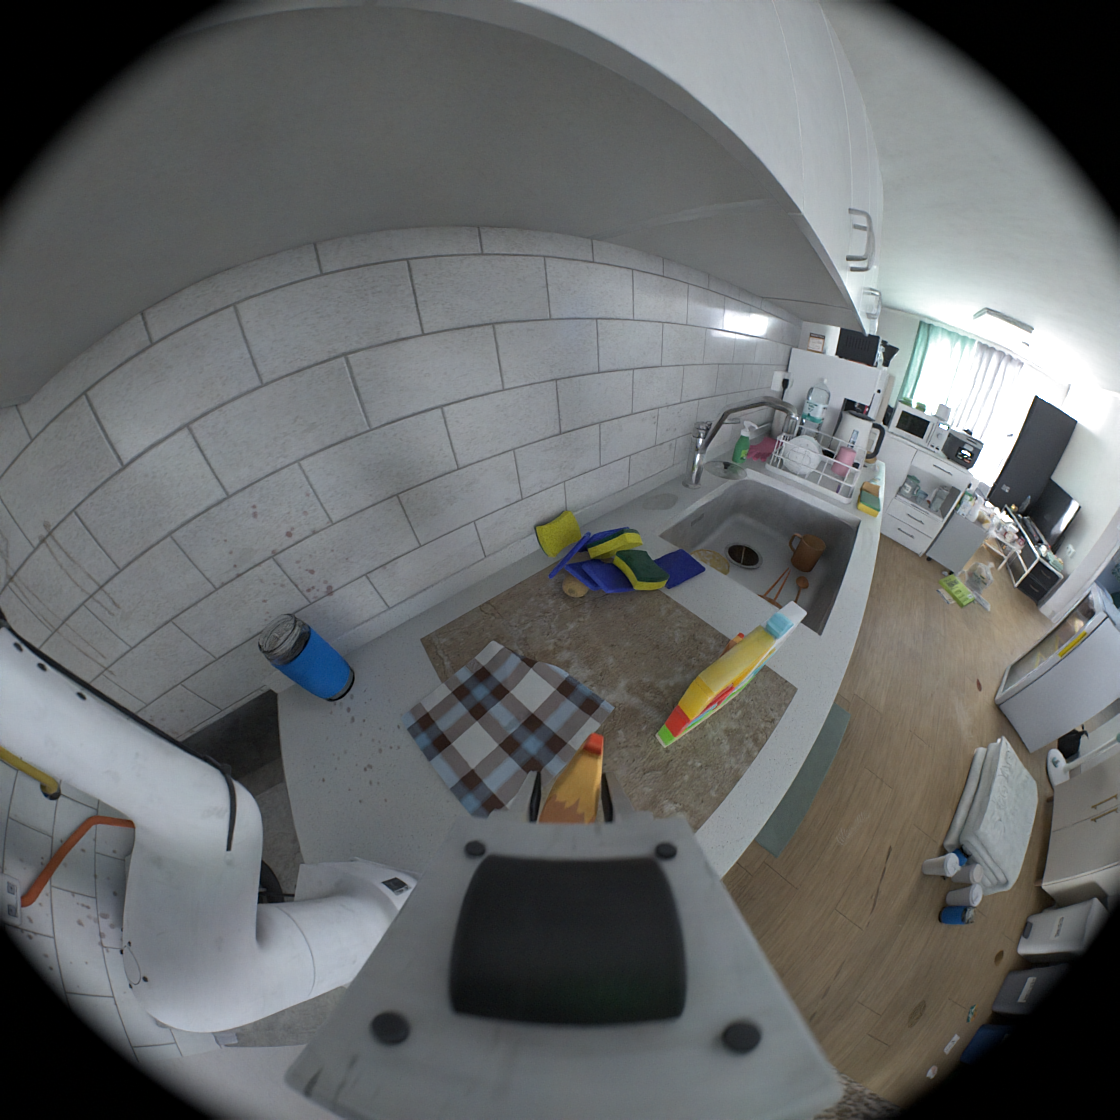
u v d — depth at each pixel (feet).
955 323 3.629
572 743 1.076
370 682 1.340
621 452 2.061
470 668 1.380
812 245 0.597
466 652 1.456
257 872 0.240
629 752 1.026
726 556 2.735
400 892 0.549
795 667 1.171
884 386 3.355
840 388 2.745
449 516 1.503
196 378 0.513
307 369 0.766
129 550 0.534
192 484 0.659
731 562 2.676
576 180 0.493
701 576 1.707
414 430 1.160
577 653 1.404
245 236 0.298
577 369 1.472
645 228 0.862
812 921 1.219
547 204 0.649
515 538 1.877
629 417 1.918
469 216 0.670
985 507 4.266
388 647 1.507
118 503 0.453
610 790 0.367
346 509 1.142
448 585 1.709
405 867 0.709
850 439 2.626
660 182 0.473
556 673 1.317
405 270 0.757
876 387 2.340
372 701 1.257
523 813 0.294
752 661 0.638
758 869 1.911
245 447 0.751
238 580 0.931
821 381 2.817
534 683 1.291
